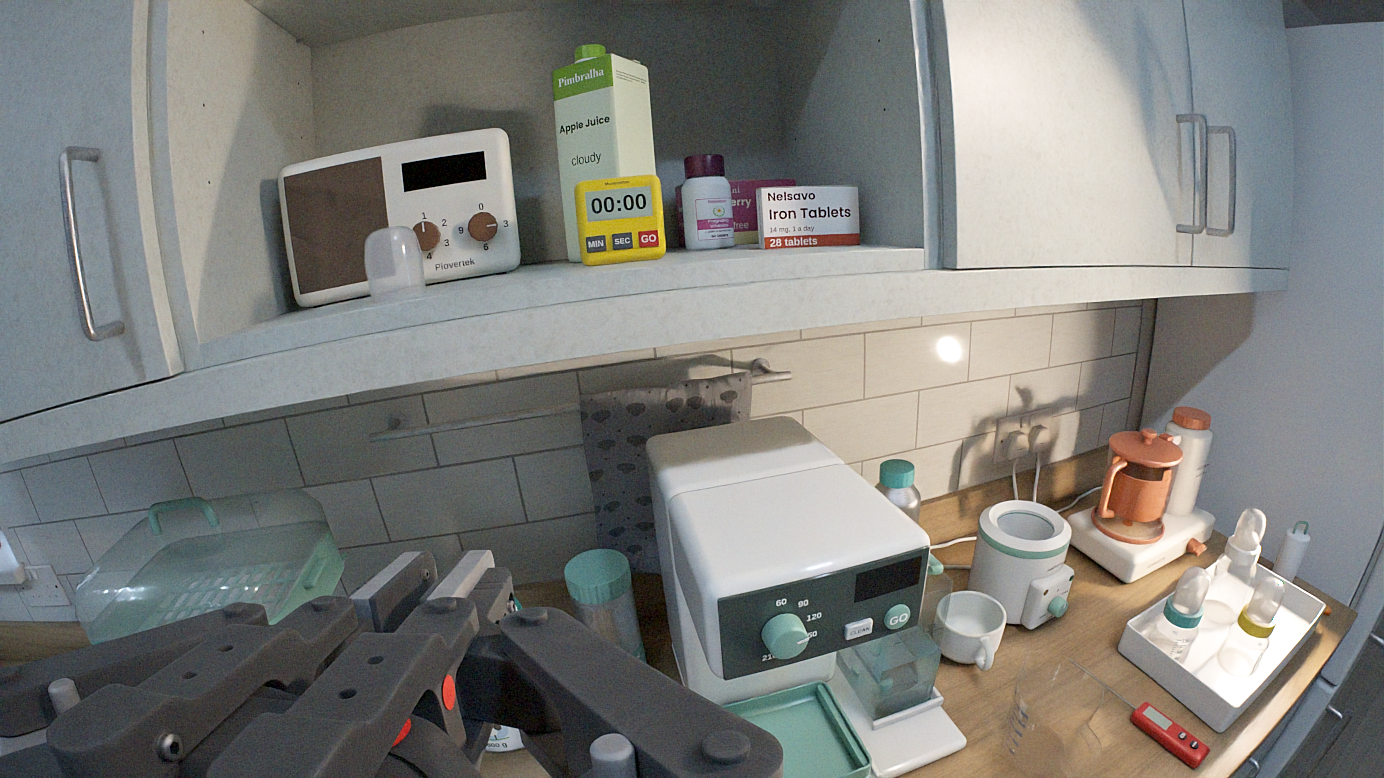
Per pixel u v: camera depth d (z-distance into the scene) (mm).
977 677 613
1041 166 405
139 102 223
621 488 666
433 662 68
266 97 378
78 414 258
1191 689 466
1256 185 506
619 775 52
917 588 393
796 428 602
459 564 119
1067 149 407
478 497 691
